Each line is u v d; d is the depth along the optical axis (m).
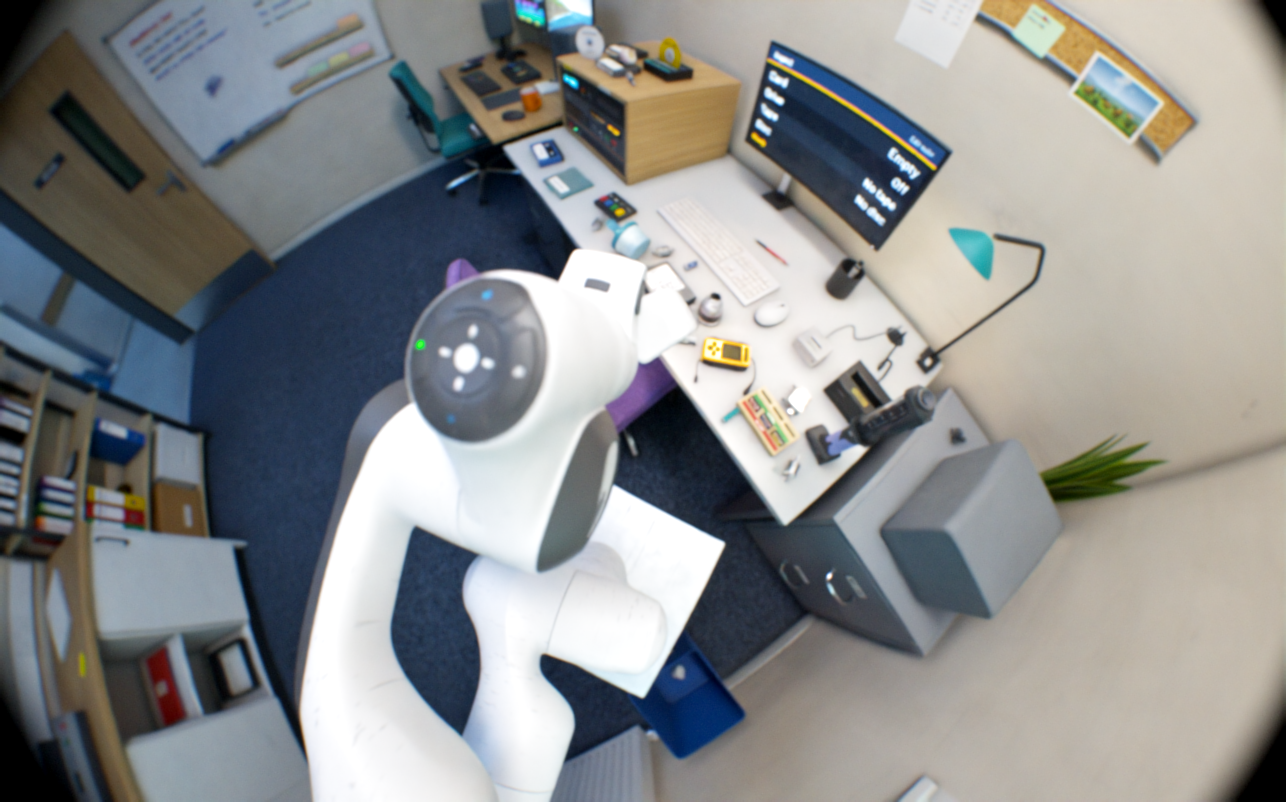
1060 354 0.545
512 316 0.134
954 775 0.291
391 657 0.162
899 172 0.610
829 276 0.974
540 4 1.260
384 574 0.176
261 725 0.628
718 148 1.141
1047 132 0.371
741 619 1.218
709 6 0.835
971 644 0.534
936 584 0.561
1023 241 0.403
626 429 1.403
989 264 0.416
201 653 0.744
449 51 1.608
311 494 1.282
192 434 1.299
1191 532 0.216
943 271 0.760
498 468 0.141
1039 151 0.405
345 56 1.219
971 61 0.415
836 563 0.808
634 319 0.271
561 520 0.171
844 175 0.737
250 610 0.965
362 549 0.163
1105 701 0.186
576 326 0.150
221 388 1.444
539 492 0.160
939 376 0.919
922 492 0.699
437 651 1.087
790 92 0.712
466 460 0.138
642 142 0.957
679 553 0.701
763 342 0.865
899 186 0.629
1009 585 0.435
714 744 0.781
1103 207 0.340
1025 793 0.175
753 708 0.863
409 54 1.474
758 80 0.905
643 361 0.324
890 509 0.733
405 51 1.443
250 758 0.486
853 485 0.824
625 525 0.720
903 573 0.667
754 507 0.988
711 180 1.124
